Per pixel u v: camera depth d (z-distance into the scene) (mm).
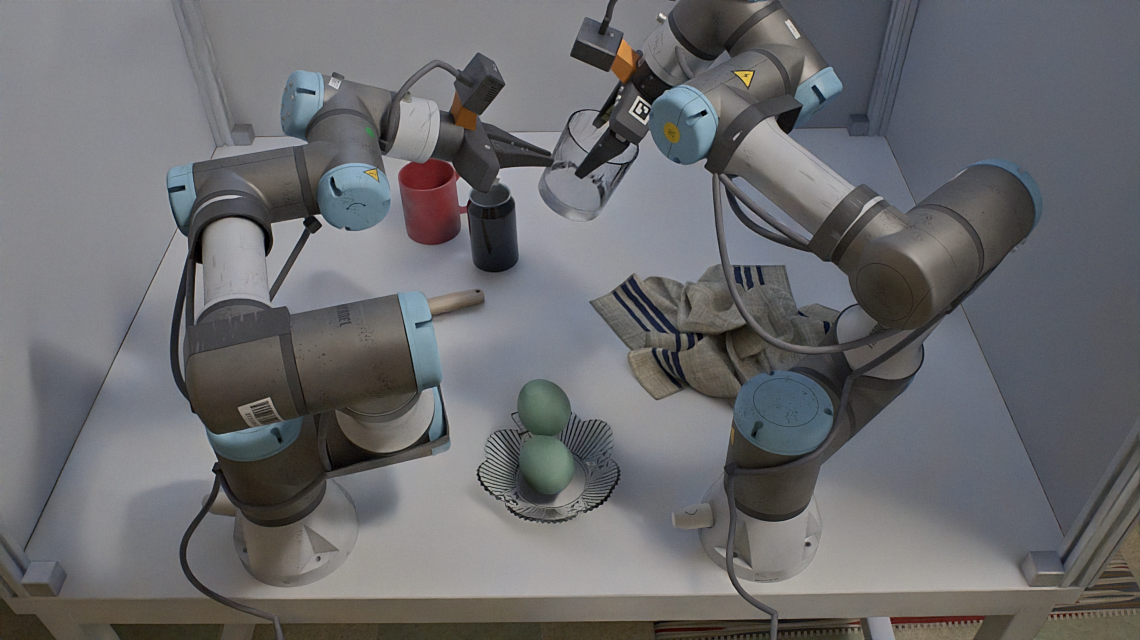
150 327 1250
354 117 841
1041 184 1033
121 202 1232
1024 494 1033
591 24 918
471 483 1057
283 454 863
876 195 719
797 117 806
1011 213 727
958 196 723
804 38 823
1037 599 963
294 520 924
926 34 1365
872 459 1072
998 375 1148
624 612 995
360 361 660
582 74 1508
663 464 1072
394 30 1455
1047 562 940
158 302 1286
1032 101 1050
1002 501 1027
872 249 695
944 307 702
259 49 1476
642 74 913
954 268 687
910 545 989
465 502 1038
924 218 705
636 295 1259
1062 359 994
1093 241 930
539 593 956
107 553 997
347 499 998
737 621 1763
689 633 1748
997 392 1142
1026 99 1064
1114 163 890
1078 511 964
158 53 1347
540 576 970
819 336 1195
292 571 948
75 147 1117
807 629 1751
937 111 1329
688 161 776
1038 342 1046
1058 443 1004
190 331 659
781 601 962
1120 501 845
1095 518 877
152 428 1122
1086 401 947
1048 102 1014
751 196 1440
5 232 976
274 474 871
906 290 682
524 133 1578
